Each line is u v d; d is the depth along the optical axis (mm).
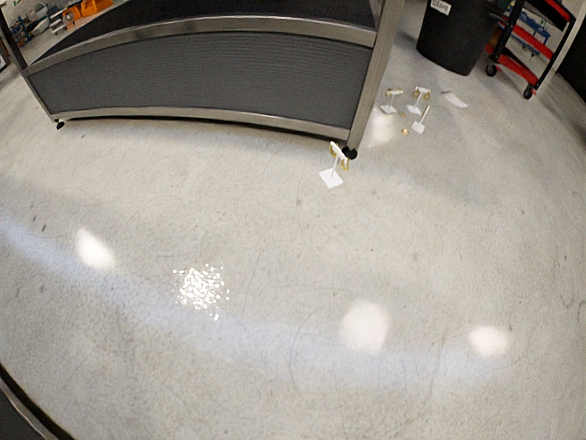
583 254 459
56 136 658
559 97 1412
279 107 500
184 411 331
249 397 350
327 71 394
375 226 495
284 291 435
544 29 1740
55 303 397
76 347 360
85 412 299
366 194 531
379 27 282
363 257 465
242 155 575
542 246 476
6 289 392
